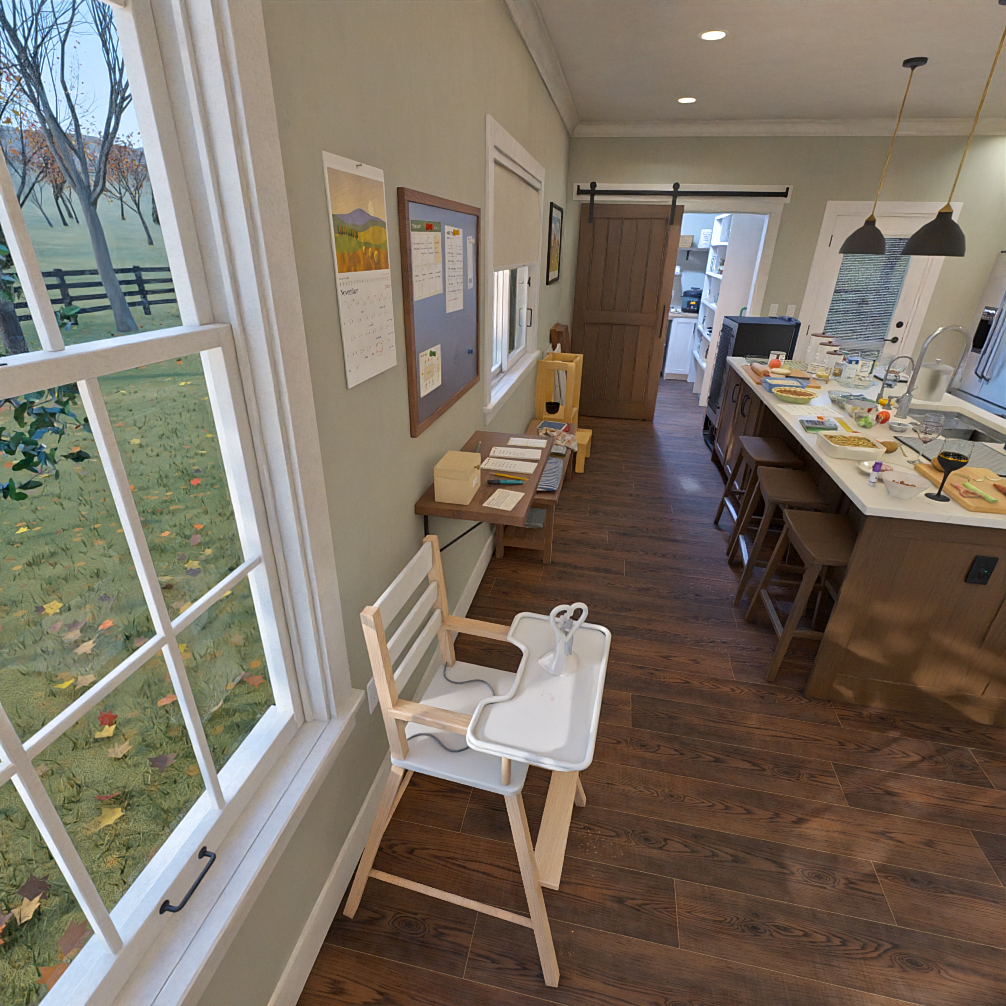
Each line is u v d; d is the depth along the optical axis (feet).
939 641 6.848
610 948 4.772
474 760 4.274
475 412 8.360
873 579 6.673
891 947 4.836
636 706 7.304
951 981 4.620
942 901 5.192
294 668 4.245
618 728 6.961
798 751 6.713
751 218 18.579
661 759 6.555
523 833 4.148
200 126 2.710
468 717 3.979
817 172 15.659
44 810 2.360
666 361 25.438
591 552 10.963
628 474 14.802
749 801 6.084
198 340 2.911
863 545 6.491
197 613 3.162
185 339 2.822
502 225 8.669
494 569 10.293
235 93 2.692
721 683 7.735
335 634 4.332
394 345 4.969
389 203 4.599
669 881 5.292
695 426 19.006
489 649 8.255
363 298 4.277
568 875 5.317
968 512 6.109
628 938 4.845
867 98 12.857
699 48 9.989
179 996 2.849
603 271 17.668
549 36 9.623
